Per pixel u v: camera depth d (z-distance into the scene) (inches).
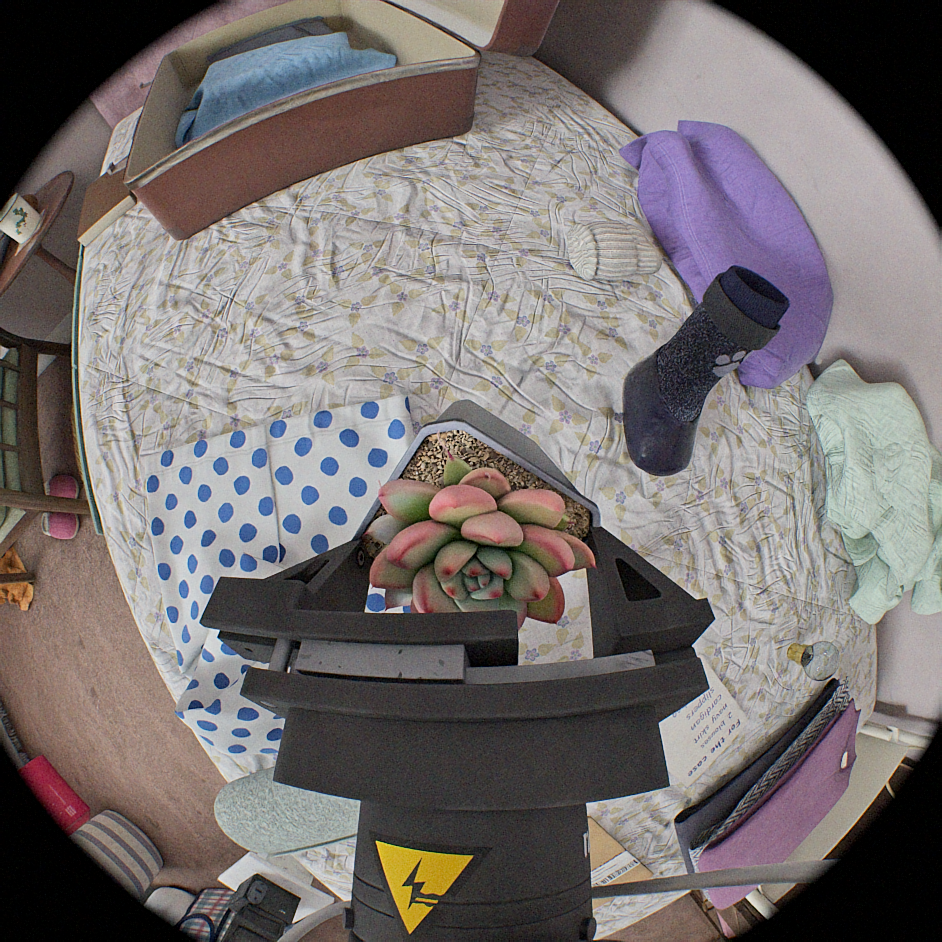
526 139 13.27
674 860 9.83
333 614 3.12
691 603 3.68
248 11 9.94
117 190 10.64
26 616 26.35
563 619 10.89
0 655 24.06
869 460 8.96
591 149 13.51
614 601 3.92
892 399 7.99
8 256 10.82
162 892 19.23
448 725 2.40
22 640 25.61
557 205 12.68
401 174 12.40
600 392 11.85
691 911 27.34
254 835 6.44
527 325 11.94
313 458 10.86
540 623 10.84
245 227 11.64
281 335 11.31
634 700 2.22
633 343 12.19
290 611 3.17
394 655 2.87
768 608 11.45
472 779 2.06
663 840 9.99
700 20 5.93
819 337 11.04
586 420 11.69
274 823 6.59
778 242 10.70
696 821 9.26
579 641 10.85
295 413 11.06
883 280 7.72
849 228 8.03
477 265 12.08
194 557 9.83
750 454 12.10
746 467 12.02
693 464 11.80
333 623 3.05
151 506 9.95
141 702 27.66
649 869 9.71
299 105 8.16
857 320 10.14
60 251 20.23
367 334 11.54
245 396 11.00
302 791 7.06
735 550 11.55
